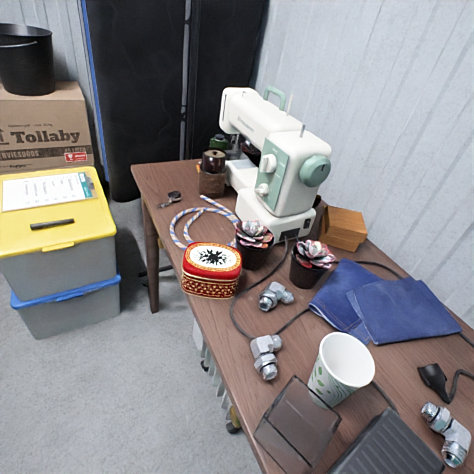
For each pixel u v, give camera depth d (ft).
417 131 2.271
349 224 2.578
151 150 3.895
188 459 3.271
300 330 1.905
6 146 4.774
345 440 1.450
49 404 3.480
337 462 1.324
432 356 1.899
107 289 4.422
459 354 1.942
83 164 5.524
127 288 4.925
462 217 2.098
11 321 4.191
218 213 2.769
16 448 3.126
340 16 2.723
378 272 2.456
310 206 2.416
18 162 4.988
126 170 3.910
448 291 2.288
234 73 3.798
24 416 3.353
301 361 1.740
